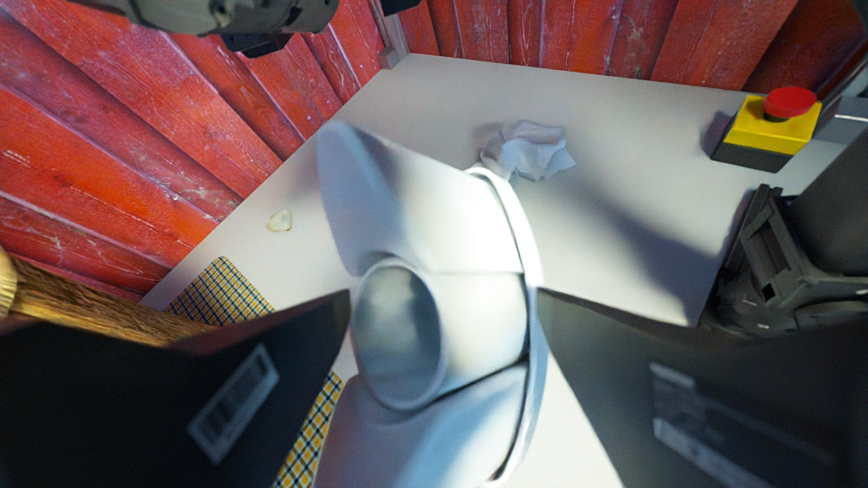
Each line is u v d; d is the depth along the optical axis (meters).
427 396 0.076
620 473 0.062
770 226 0.213
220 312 0.514
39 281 0.203
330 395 0.387
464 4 0.605
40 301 0.187
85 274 0.517
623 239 0.385
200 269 0.592
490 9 0.581
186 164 0.561
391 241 0.078
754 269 0.224
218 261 0.584
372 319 0.108
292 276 0.514
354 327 0.102
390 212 0.073
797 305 0.203
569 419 0.307
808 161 0.370
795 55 0.388
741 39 0.406
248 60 0.568
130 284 0.573
